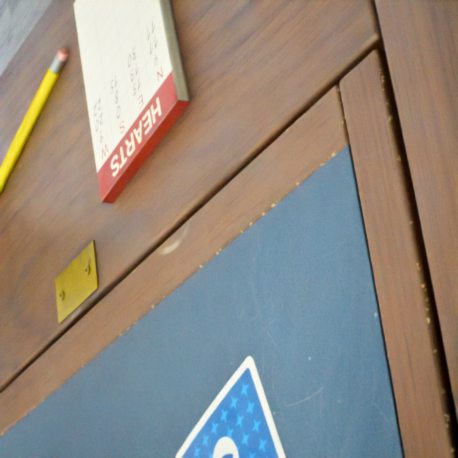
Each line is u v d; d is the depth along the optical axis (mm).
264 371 594
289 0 607
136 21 737
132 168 730
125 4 753
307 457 556
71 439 779
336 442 539
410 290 506
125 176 735
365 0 552
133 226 730
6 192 920
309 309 567
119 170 737
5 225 915
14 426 864
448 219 489
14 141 896
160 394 682
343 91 560
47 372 821
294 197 587
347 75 559
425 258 506
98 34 784
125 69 744
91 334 766
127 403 716
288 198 591
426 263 505
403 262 511
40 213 858
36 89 888
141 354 706
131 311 722
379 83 537
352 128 551
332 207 559
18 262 885
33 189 874
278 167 601
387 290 519
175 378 669
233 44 650
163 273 692
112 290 747
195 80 682
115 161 743
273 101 611
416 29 518
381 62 540
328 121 568
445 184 493
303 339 569
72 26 842
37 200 865
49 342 827
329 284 555
